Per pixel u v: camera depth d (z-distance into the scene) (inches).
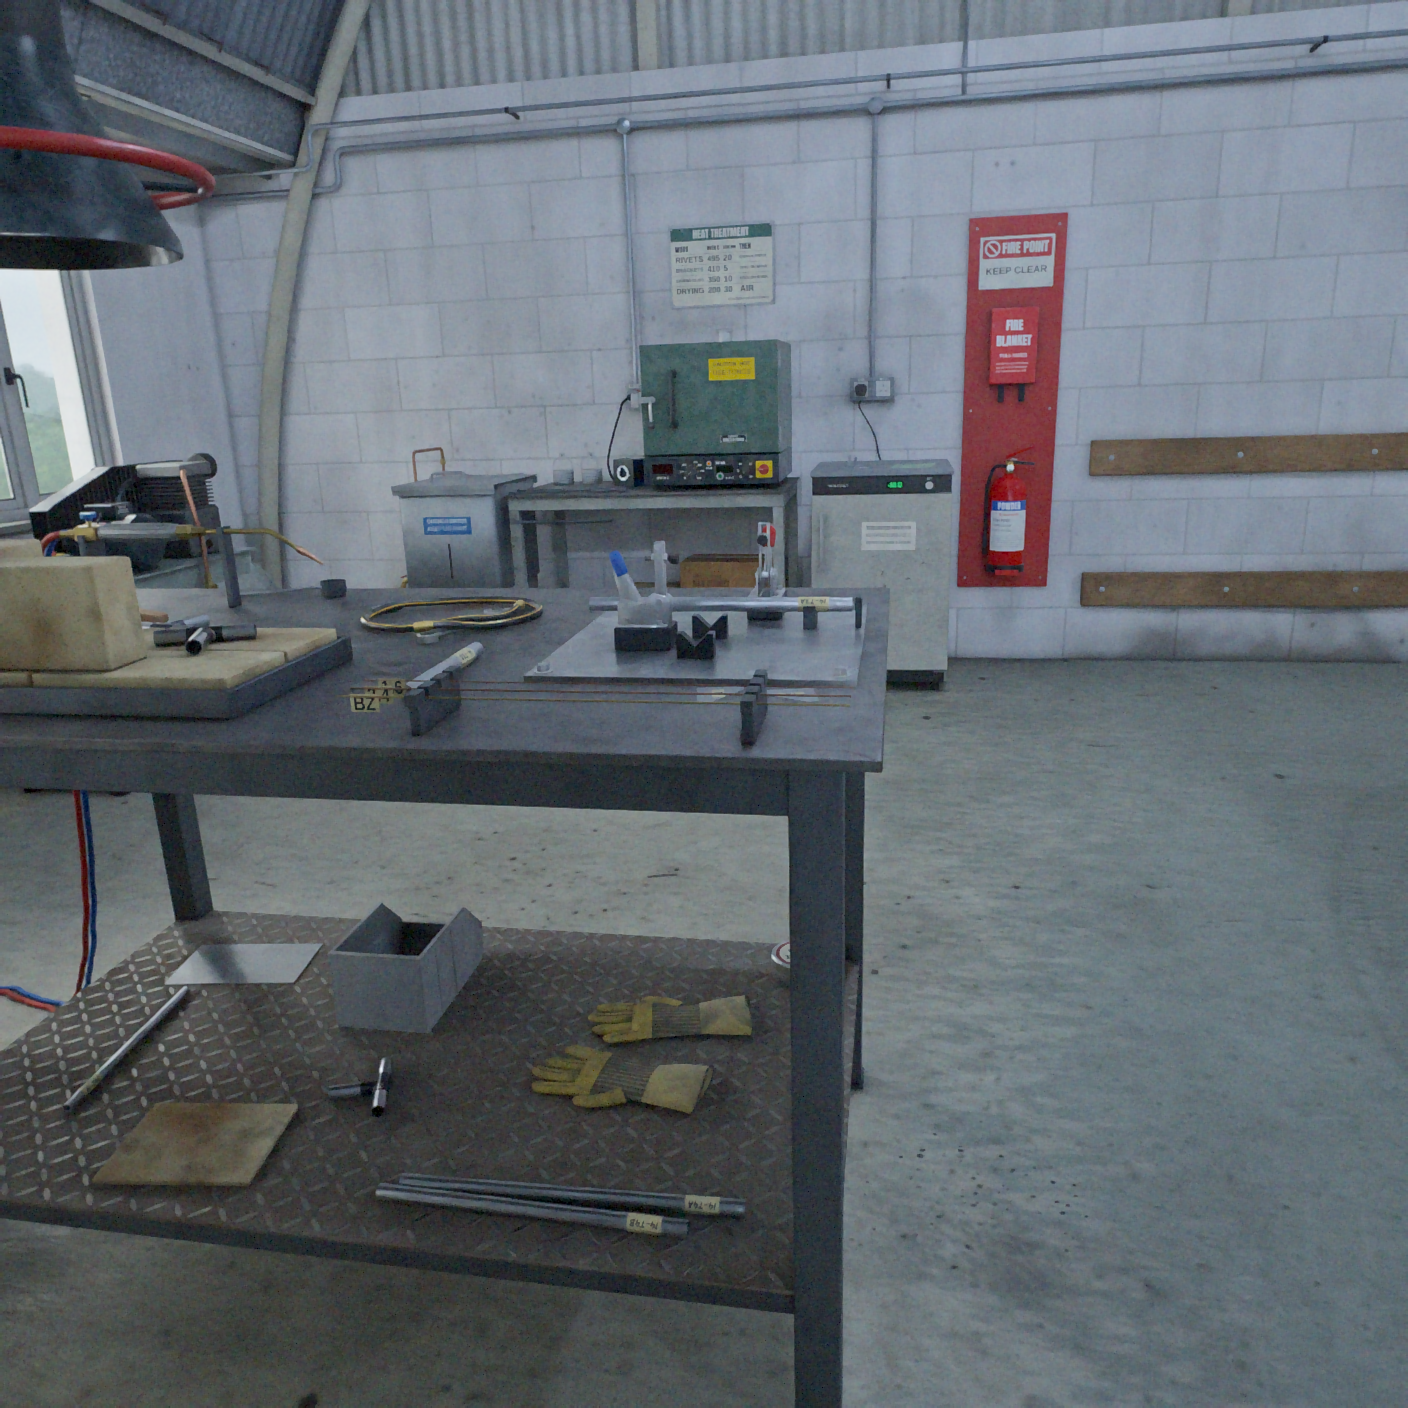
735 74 165.87
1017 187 163.31
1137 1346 52.74
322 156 180.50
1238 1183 63.09
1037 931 92.66
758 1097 57.04
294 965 71.99
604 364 181.81
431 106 175.16
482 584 167.52
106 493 148.67
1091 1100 70.78
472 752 38.53
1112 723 147.39
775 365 154.35
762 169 168.96
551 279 179.45
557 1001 66.75
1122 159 159.81
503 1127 55.40
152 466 148.84
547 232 177.45
